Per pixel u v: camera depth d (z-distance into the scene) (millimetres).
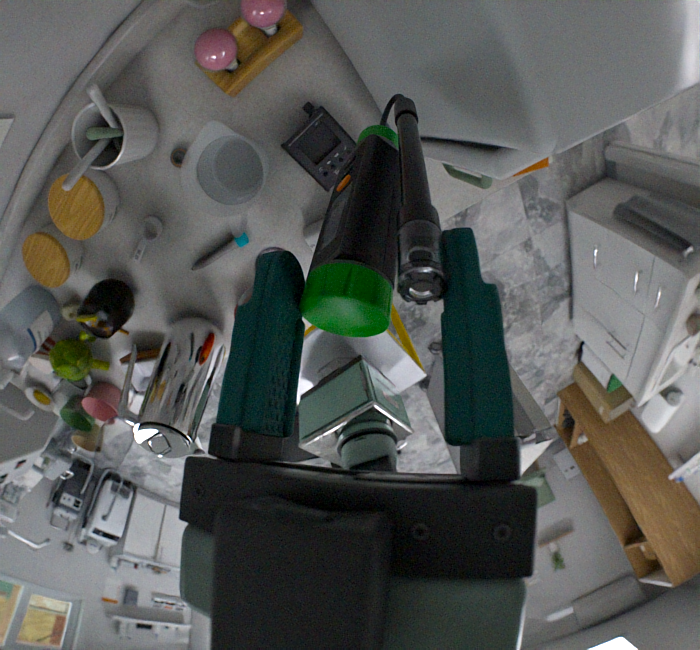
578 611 1886
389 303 116
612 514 2064
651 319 964
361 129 365
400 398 848
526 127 120
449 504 54
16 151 218
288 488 65
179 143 342
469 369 72
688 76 77
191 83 290
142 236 404
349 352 873
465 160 218
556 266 1589
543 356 2161
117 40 195
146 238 409
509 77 103
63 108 226
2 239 308
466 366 73
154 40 238
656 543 1246
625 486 1665
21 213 314
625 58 79
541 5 70
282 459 2293
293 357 116
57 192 292
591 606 1837
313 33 270
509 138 141
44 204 341
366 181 123
